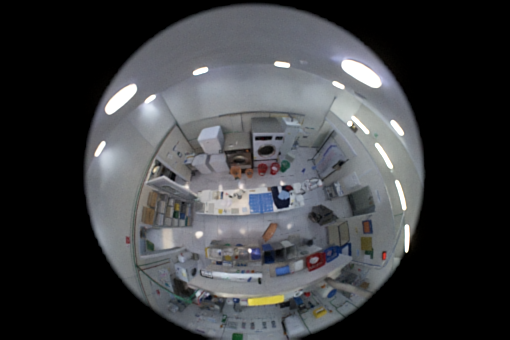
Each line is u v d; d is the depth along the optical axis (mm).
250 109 2779
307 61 471
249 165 3685
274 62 1017
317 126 3379
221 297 1132
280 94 2257
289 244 2064
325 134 3772
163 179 1494
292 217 3017
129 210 693
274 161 3751
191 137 3470
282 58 622
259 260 1696
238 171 3766
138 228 788
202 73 1333
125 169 720
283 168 3812
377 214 859
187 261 1812
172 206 2078
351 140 1881
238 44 242
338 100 1946
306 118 3068
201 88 1763
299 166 4116
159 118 1623
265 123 2701
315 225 2770
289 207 2431
